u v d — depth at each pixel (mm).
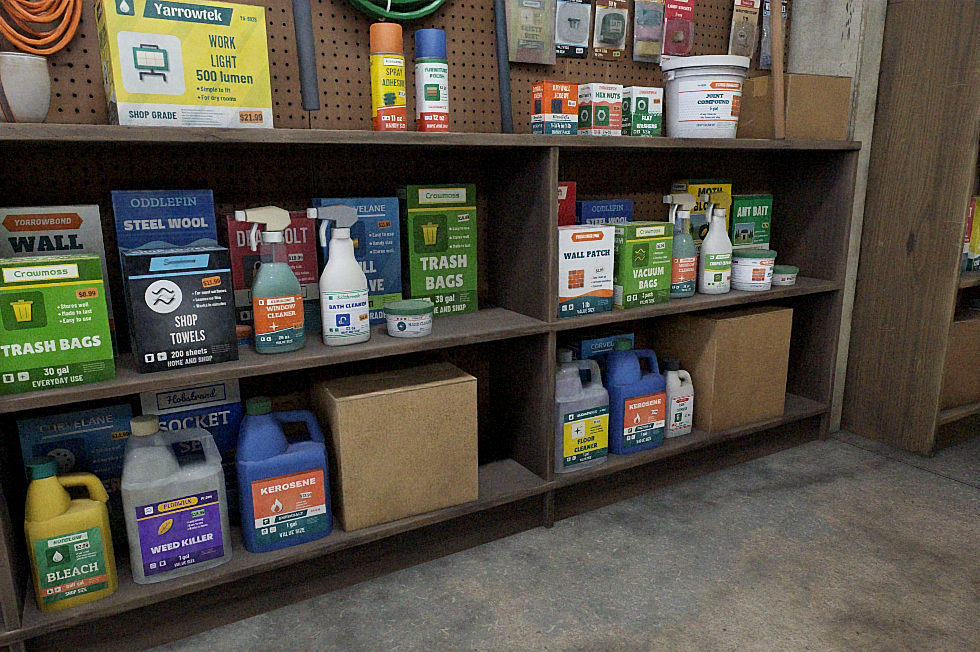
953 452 2046
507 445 1746
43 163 1224
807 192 2085
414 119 1555
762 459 2010
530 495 1576
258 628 1284
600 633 1261
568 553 1526
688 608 1331
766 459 2009
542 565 1480
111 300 1319
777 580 1419
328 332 1323
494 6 1447
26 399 1042
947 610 1318
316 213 1277
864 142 2000
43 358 1068
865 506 1725
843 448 2083
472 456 1489
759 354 1918
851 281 2097
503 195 1619
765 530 1615
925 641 1232
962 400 2080
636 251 1641
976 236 2036
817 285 1970
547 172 1455
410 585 1413
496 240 1671
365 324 1353
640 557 1508
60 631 1152
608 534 1604
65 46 1208
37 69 1038
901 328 2028
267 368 1217
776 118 1758
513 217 1592
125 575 1246
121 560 1295
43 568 1124
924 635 1248
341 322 1322
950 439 2083
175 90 1107
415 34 1374
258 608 1321
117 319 1330
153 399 1313
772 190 2190
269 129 1144
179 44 1098
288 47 1392
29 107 1041
